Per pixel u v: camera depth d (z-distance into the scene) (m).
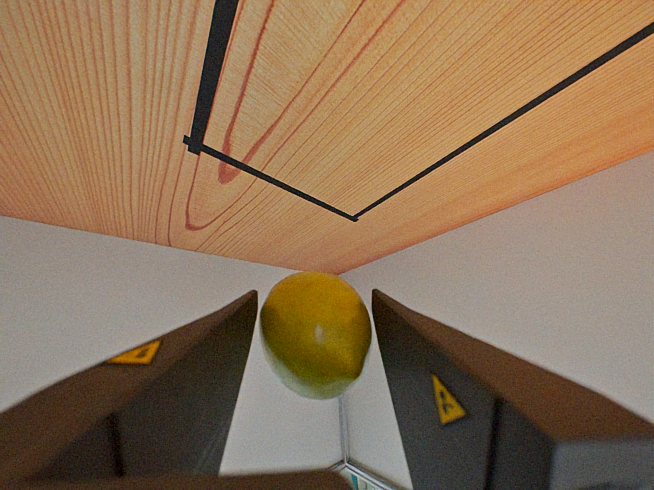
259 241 0.603
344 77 0.235
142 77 0.225
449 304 0.563
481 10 0.192
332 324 0.080
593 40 0.217
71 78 0.223
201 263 0.642
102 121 0.266
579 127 0.311
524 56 0.226
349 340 0.079
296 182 0.387
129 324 0.494
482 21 0.199
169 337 0.055
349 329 0.081
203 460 0.057
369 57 0.220
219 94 0.245
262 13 0.186
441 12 0.192
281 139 0.303
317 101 0.258
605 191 0.392
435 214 0.518
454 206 0.490
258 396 0.613
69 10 0.179
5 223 0.430
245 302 0.085
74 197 0.392
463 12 0.193
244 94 0.246
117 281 0.507
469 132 0.309
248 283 0.715
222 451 0.067
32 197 0.386
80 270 0.474
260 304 0.716
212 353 0.061
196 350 0.053
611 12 0.198
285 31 0.198
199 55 0.211
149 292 0.538
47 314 0.423
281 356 0.080
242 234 0.560
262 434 0.586
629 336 0.339
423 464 0.059
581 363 0.371
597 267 0.380
